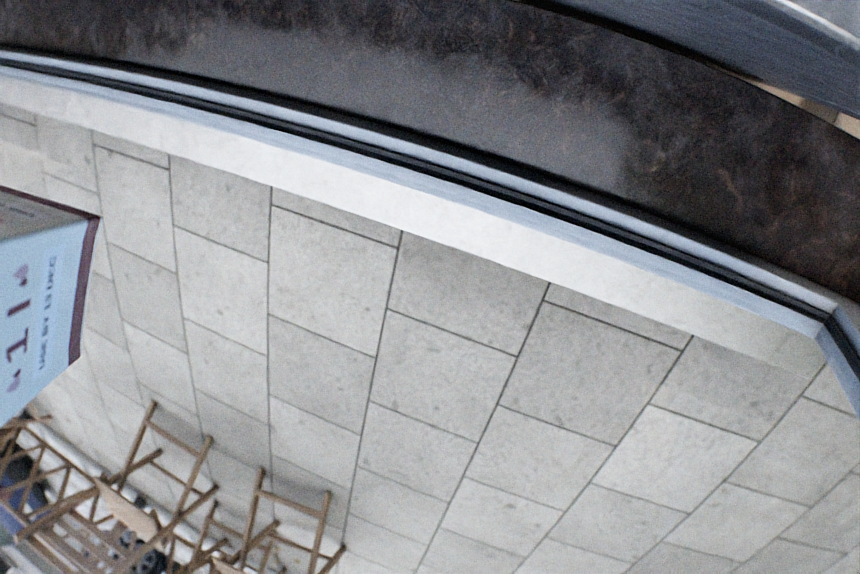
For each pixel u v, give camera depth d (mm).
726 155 571
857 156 501
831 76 197
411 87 664
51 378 157
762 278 596
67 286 158
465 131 674
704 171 592
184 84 727
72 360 175
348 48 660
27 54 803
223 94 715
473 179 658
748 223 604
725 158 574
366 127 684
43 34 809
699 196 611
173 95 736
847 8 99
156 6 707
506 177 649
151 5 709
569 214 640
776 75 371
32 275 128
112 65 778
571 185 669
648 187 630
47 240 133
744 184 581
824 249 578
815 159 527
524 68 604
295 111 694
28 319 131
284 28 671
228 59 723
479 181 657
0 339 114
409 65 648
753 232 607
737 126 548
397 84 668
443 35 613
